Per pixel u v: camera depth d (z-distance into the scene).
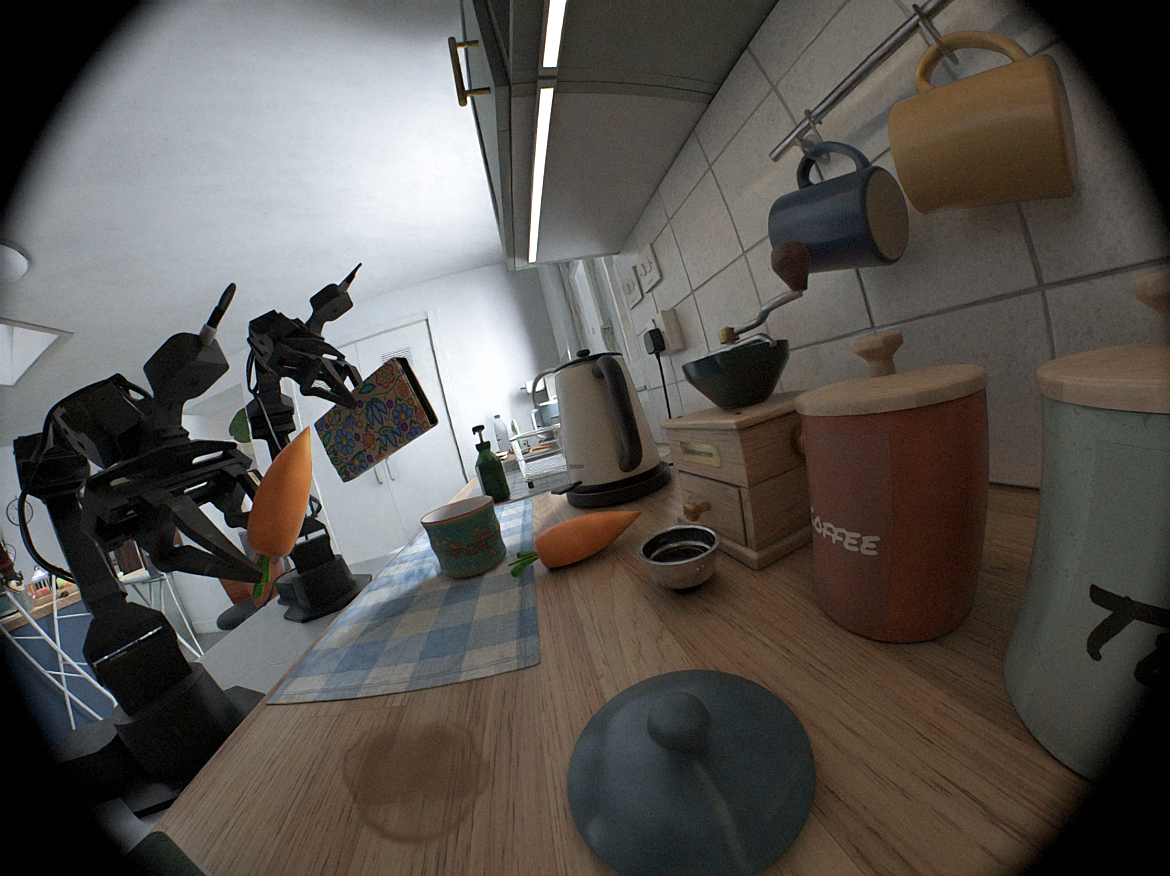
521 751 0.105
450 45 0.250
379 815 0.071
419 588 0.300
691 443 0.259
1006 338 0.125
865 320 0.246
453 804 0.079
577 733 0.112
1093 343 0.066
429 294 2.019
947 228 0.141
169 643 0.163
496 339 2.126
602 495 0.440
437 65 0.605
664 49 0.220
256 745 0.093
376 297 1.943
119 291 0.621
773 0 0.145
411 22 0.438
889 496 0.095
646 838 0.054
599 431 0.448
